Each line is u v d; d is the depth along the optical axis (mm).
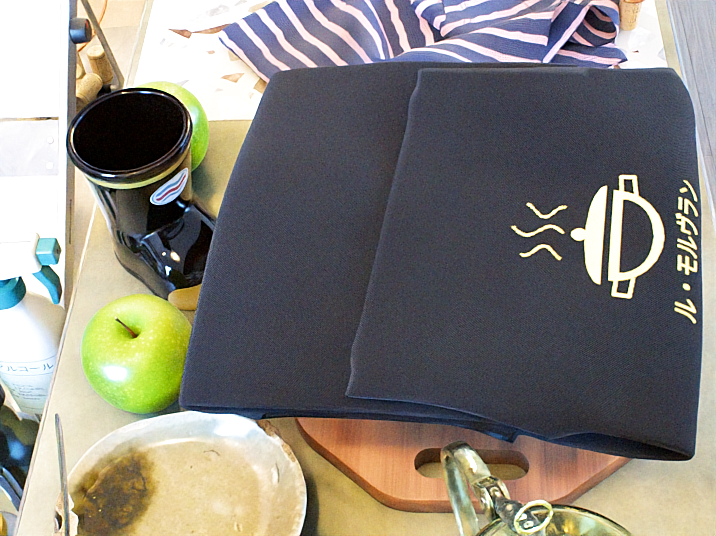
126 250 838
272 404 634
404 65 787
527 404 601
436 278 661
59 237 1062
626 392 607
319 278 669
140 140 837
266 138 747
